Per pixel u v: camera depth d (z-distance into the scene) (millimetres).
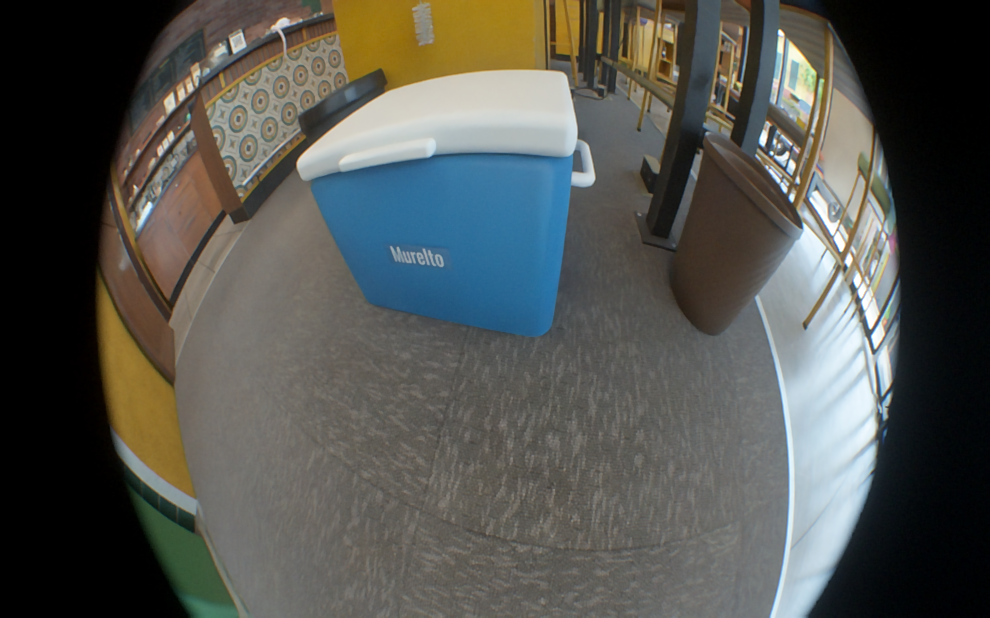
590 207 517
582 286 396
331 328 388
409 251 284
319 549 177
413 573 183
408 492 243
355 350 359
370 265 324
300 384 324
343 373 336
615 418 275
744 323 310
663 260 416
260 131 785
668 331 332
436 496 241
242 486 190
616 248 441
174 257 617
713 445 218
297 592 120
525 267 259
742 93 188
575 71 1284
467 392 315
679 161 322
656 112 1134
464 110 168
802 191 137
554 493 236
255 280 517
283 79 807
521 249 244
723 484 181
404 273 317
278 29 534
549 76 260
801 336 243
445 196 219
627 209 511
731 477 180
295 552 161
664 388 284
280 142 979
